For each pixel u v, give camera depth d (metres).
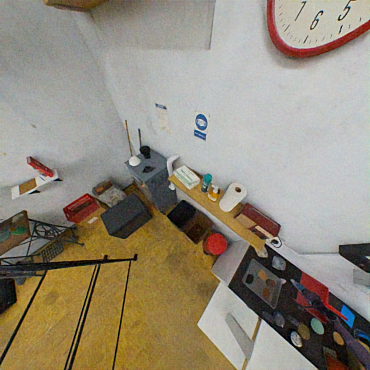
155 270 1.434
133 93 0.845
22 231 0.924
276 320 0.620
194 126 0.657
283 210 0.599
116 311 1.171
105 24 0.576
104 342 1.025
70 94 0.935
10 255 1.253
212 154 0.715
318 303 0.557
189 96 0.545
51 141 1.018
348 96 0.241
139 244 1.615
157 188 1.215
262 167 0.531
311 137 0.337
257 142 0.472
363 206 0.345
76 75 0.893
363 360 0.358
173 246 1.624
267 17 0.230
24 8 0.575
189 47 0.398
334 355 0.545
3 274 1.281
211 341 1.067
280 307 0.671
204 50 0.375
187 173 0.890
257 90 0.355
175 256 1.546
